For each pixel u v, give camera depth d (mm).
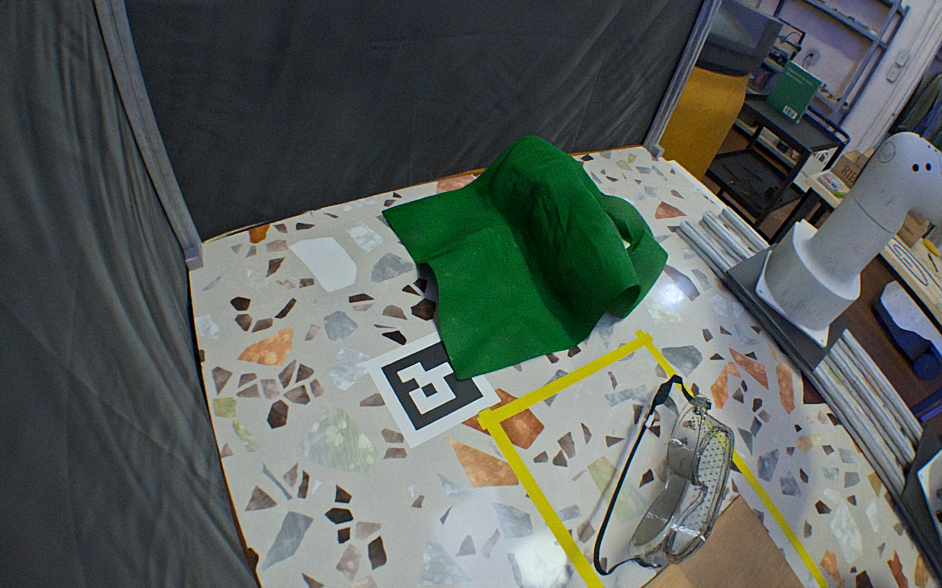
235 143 375
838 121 2738
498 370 397
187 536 182
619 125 670
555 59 498
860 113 2533
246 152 389
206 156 366
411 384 373
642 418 387
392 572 272
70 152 164
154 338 250
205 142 354
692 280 527
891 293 1912
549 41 471
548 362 411
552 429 367
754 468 367
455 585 273
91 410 135
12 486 70
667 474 353
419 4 359
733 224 622
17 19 96
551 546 302
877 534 324
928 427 401
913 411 1408
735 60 920
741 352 462
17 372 90
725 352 458
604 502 330
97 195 200
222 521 246
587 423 376
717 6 511
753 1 2914
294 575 256
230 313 383
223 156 377
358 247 465
